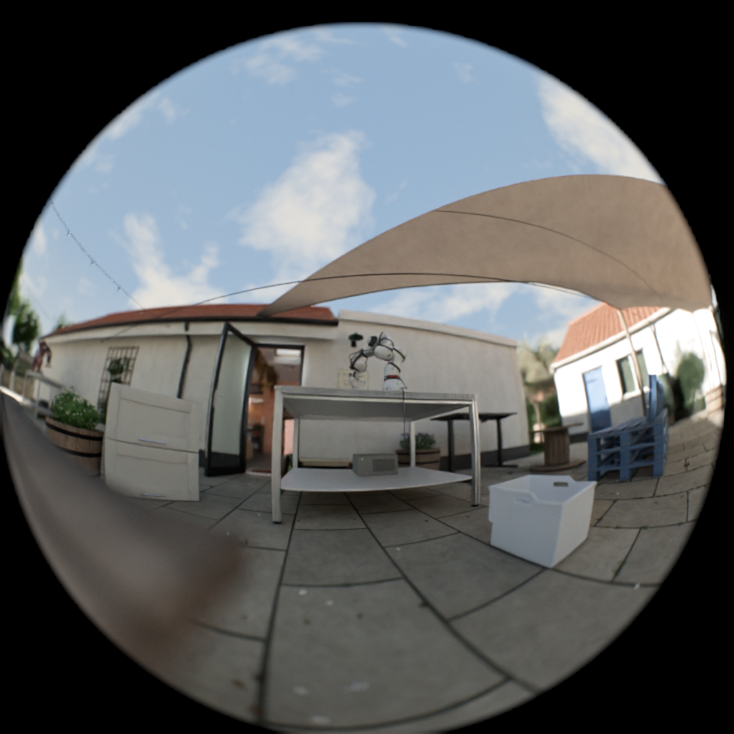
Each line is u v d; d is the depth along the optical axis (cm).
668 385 134.3
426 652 21.8
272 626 30.1
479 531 93.4
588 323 511.8
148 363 290.1
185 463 123.9
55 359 189.9
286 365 901.4
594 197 57.2
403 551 83.7
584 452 256.8
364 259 198.7
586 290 166.5
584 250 124.3
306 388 136.2
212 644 15.2
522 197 94.1
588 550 36.3
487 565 58.1
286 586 51.8
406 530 110.7
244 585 46.5
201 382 308.5
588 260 129.8
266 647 21.2
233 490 178.9
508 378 435.7
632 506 40.4
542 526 51.9
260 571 58.3
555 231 117.7
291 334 333.0
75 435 52.6
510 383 433.5
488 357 437.0
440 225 145.1
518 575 44.4
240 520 108.1
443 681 10.6
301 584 54.6
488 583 46.1
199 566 7.1
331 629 32.6
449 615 35.0
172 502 103.8
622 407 294.9
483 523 103.6
